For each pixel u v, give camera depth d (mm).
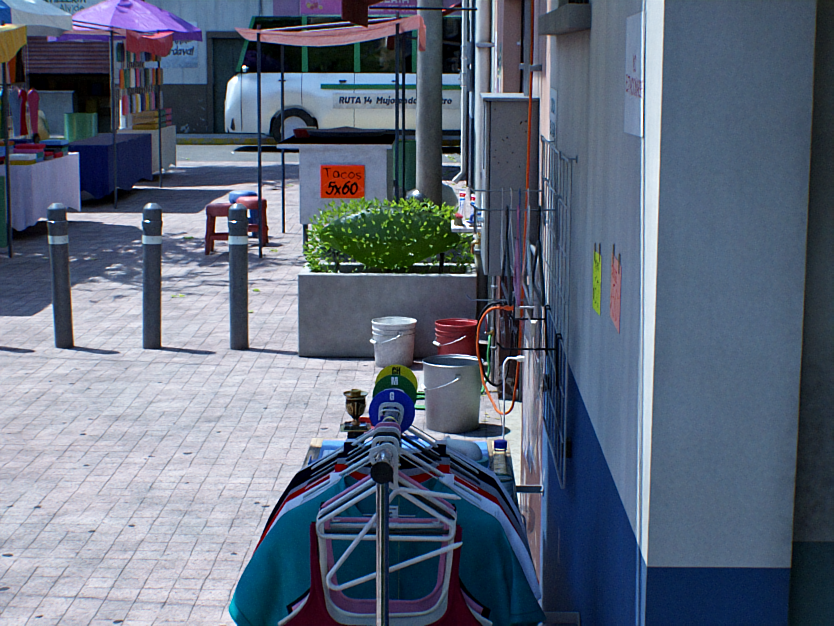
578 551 3268
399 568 2571
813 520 2263
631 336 2364
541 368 4117
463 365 7936
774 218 2073
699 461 2129
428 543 2826
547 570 4254
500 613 2845
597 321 2903
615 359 2586
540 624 4539
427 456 3068
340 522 2829
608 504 2674
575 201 3430
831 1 2142
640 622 2217
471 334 9241
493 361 8861
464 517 2819
